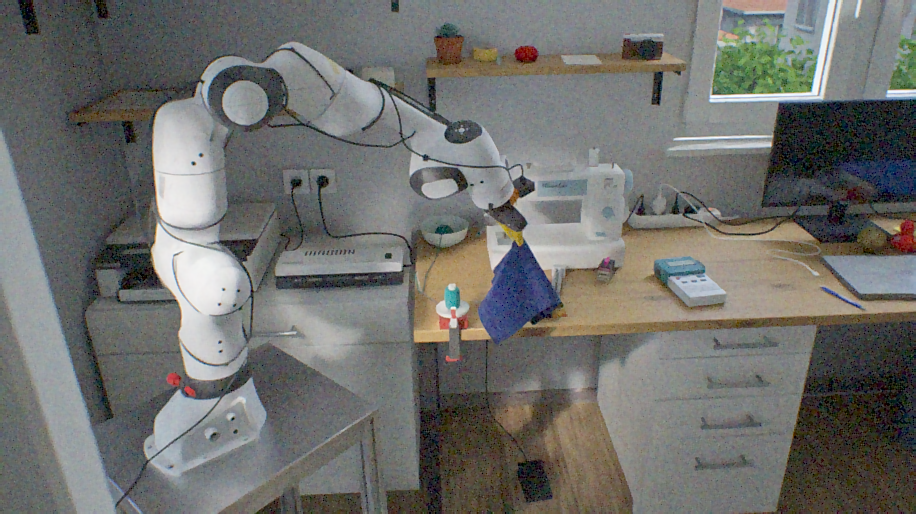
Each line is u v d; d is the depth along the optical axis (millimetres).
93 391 1848
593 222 1869
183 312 1167
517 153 2150
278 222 2202
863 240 1954
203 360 1228
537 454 2297
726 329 1721
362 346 1856
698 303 1706
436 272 1906
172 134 1082
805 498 2101
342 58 2004
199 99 1104
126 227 1934
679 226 2162
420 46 2001
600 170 1845
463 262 1961
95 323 1784
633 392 1999
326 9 1946
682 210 2186
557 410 2506
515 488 2158
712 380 1783
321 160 2126
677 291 1758
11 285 230
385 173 2154
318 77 1139
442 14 1968
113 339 1806
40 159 1640
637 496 1997
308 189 2149
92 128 1894
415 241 2255
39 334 285
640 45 1881
